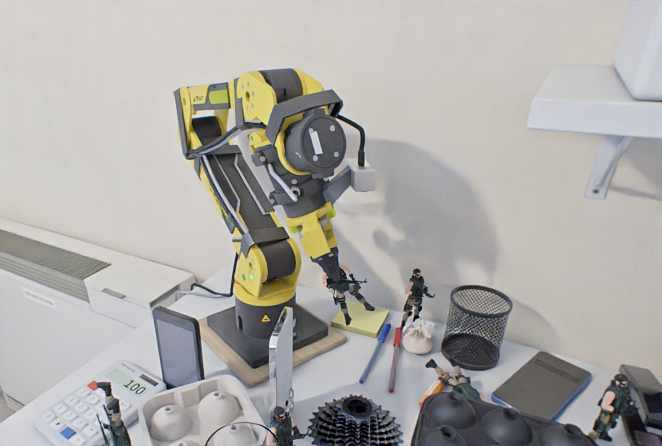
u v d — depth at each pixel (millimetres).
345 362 694
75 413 595
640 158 565
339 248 843
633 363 662
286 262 660
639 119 305
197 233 1015
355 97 717
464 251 725
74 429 572
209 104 649
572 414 590
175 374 622
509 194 658
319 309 825
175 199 1008
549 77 446
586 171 599
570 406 602
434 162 695
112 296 991
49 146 1164
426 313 804
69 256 1142
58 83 1054
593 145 584
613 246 617
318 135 500
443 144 678
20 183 1301
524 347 714
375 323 765
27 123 1174
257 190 711
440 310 788
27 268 1142
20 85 1128
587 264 642
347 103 728
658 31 286
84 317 1087
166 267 1070
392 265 801
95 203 1159
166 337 599
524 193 648
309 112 500
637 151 564
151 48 880
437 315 794
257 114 541
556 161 612
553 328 701
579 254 642
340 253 846
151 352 727
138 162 1022
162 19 841
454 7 602
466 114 646
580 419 582
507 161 643
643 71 297
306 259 891
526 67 588
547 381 633
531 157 625
